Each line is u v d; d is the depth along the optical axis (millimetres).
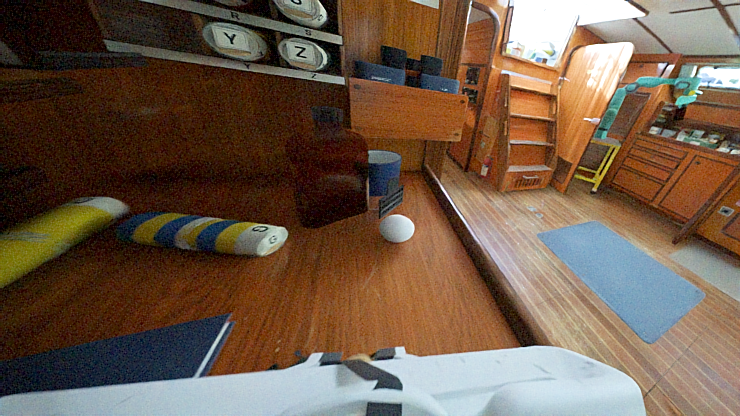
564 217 1976
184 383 74
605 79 1972
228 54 249
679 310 1240
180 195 347
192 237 248
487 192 2146
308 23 271
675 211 2238
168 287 225
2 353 164
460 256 339
